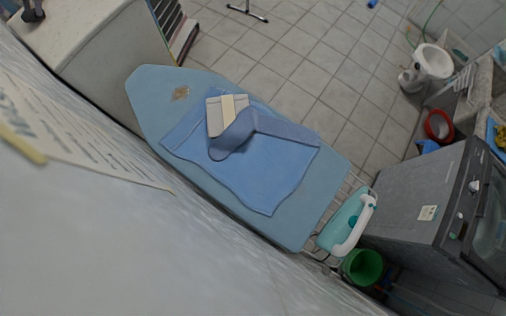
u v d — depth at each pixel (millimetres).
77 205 98
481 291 693
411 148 1644
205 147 723
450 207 688
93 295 56
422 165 1049
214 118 697
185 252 158
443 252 640
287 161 729
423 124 1705
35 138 113
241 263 239
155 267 105
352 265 1453
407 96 1804
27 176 78
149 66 785
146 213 176
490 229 808
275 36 1849
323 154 743
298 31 1880
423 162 1052
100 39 613
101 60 674
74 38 546
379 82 1811
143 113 740
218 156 711
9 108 110
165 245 143
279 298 195
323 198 710
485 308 697
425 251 759
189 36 1700
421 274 1166
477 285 668
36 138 115
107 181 170
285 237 677
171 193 358
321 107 1711
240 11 1904
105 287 64
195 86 773
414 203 937
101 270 71
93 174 157
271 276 268
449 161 840
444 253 641
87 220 94
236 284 163
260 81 1730
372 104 1752
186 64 1735
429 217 778
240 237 430
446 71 1482
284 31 1870
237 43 1808
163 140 719
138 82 767
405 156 1643
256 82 1726
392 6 2103
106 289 63
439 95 1561
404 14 2090
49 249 57
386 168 1474
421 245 741
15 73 196
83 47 574
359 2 2060
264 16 1902
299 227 686
